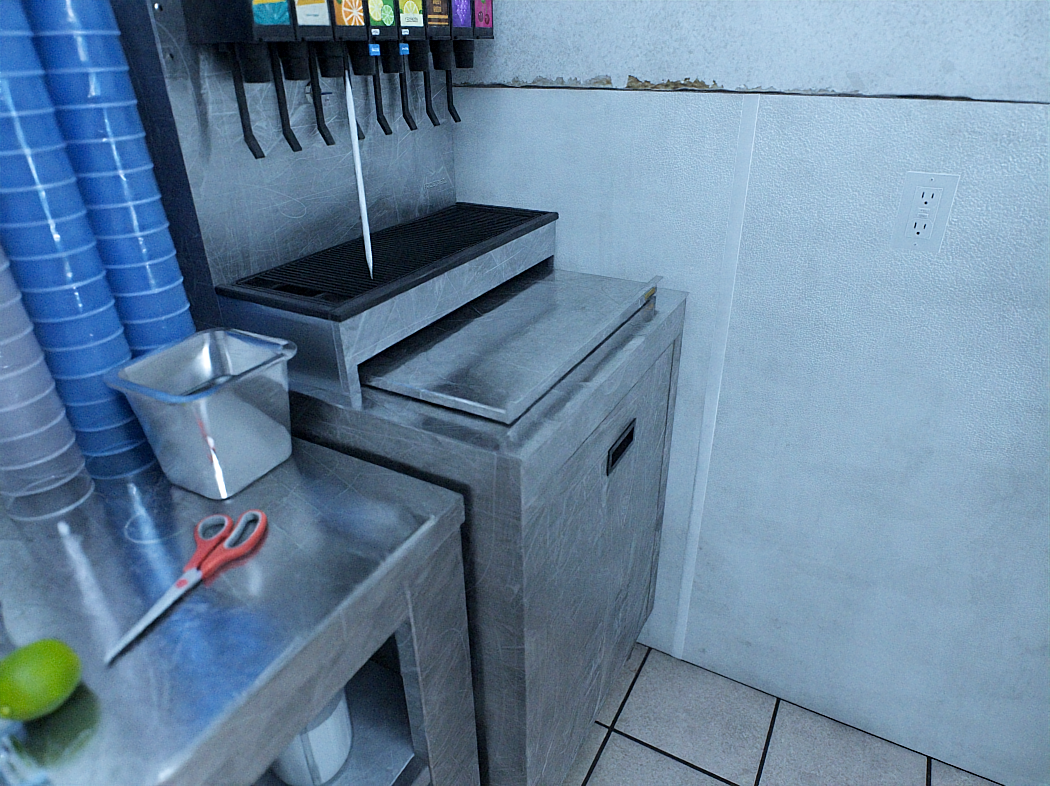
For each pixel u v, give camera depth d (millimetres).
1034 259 934
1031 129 876
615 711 1490
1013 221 928
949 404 1071
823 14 936
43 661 512
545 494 814
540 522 819
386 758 889
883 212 1003
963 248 971
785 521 1310
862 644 1342
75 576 670
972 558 1158
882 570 1252
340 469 835
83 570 678
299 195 995
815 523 1280
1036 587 1124
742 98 1032
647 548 1378
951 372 1050
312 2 798
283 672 573
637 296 1076
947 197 954
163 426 740
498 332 992
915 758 1378
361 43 920
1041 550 1095
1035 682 1195
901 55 912
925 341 1050
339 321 805
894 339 1071
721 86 1041
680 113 1086
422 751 877
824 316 1110
